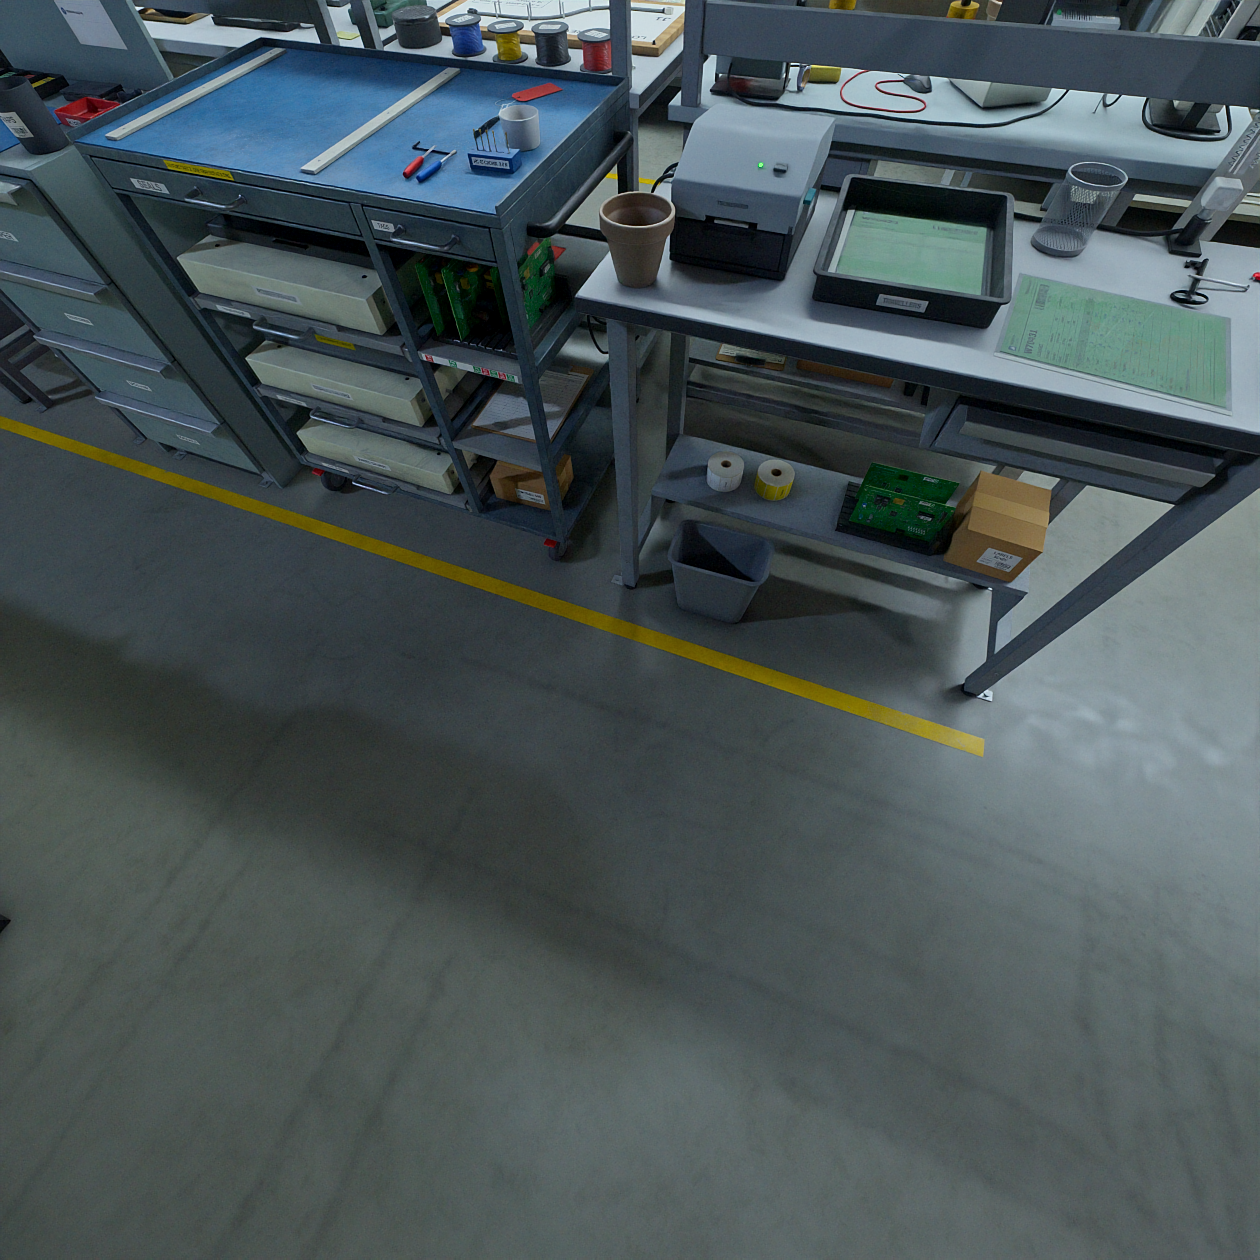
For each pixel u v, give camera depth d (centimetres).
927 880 126.4
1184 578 164.9
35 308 153.2
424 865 130.9
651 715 148.0
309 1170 104.7
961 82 124.2
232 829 136.3
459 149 101.4
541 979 118.9
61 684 157.6
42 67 139.9
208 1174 104.8
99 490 195.6
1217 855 127.3
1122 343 79.1
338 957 122.0
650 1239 98.8
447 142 103.1
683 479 149.8
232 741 147.7
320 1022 116.2
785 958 119.6
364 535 181.9
